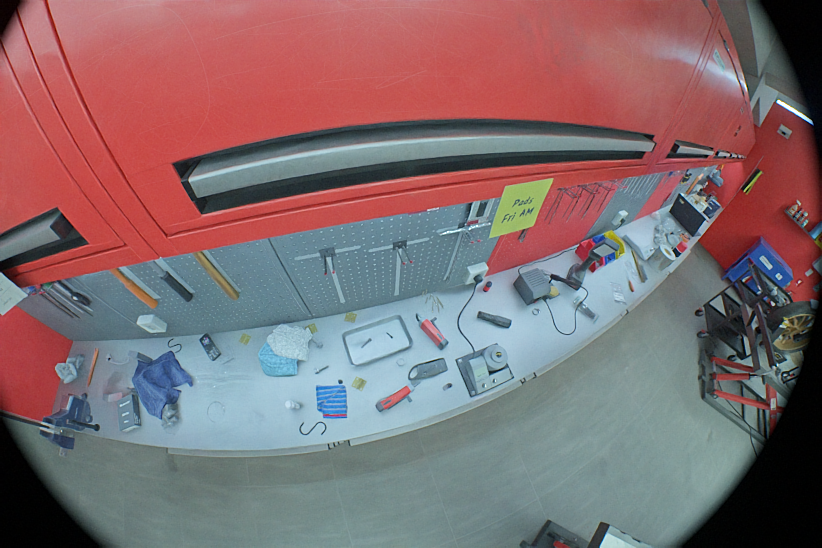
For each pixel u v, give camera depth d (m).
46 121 0.058
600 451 0.934
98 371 0.529
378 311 0.899
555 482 0.864
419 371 0.710
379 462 1.087
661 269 0.943
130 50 0.067
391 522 0.801
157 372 0.576
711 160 0.458
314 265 0.641
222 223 0.170
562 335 0.787
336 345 0.794
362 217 0.204
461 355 0.767
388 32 0.109
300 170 0.146
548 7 0.107
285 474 0.977
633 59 0.142
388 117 0.148
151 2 0.057
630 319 1.667
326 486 0.953
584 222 0.971
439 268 0.835
